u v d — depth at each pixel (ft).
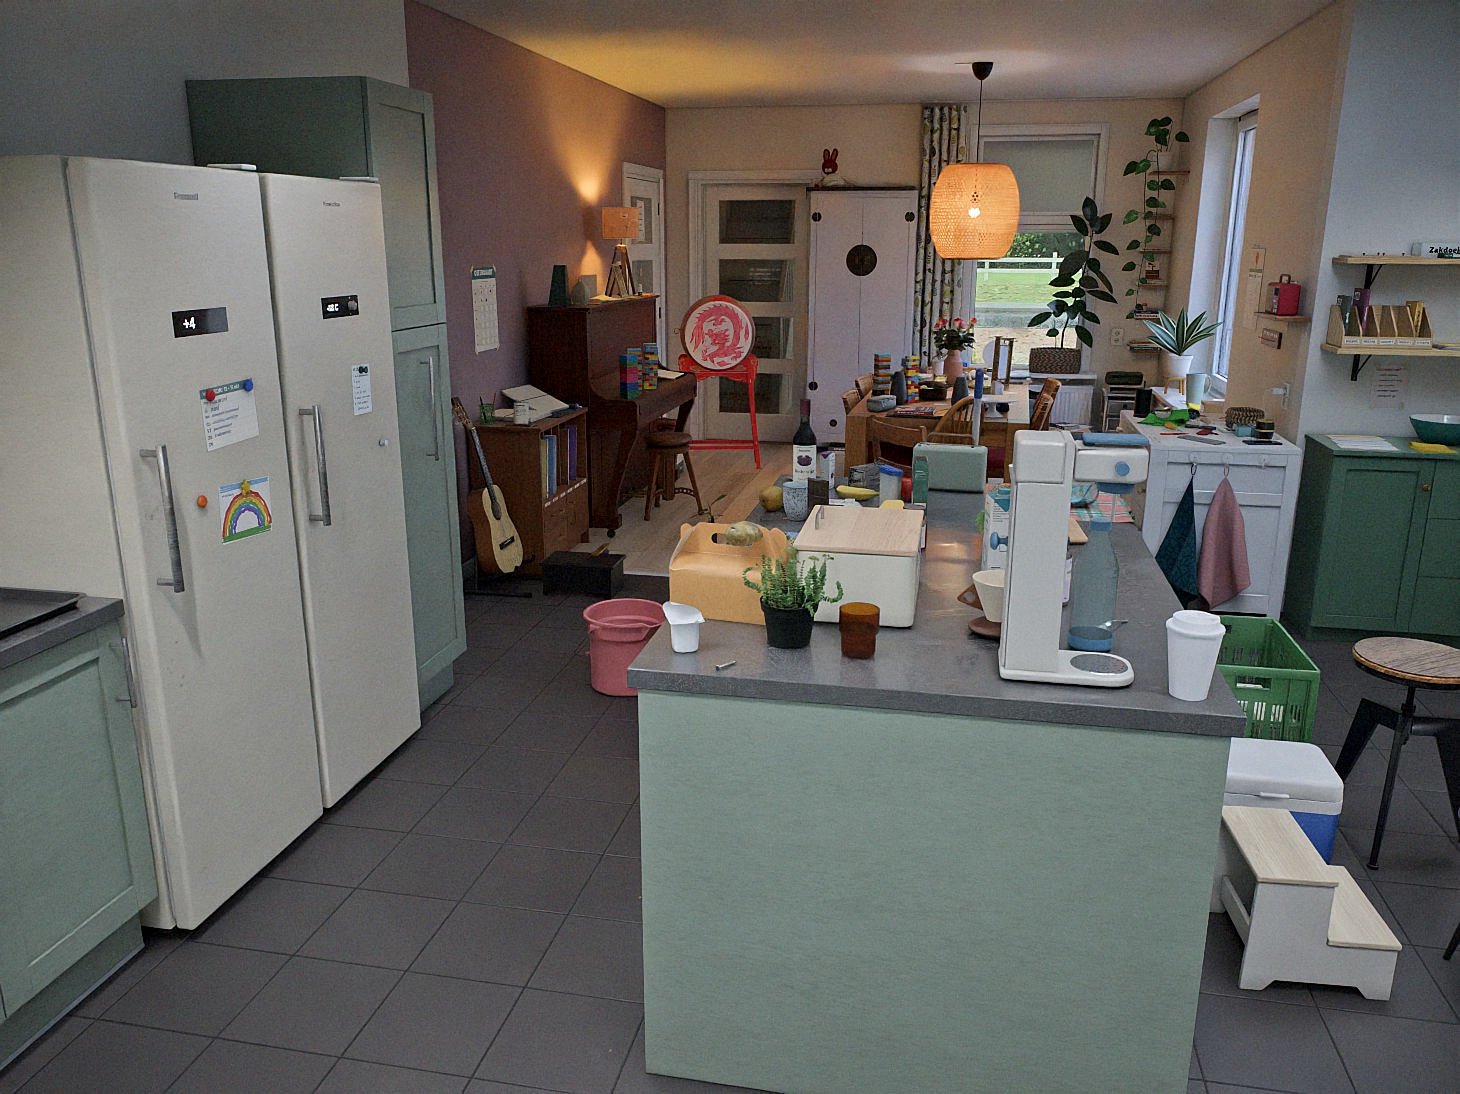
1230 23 17.832
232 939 9.236
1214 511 16.169
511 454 18.588
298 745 10.456
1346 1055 7.954
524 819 11.149
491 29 18.501
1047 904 6.842
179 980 8.725
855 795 6.912
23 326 7.996
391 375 11.791
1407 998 8.552
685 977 7.498
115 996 8.540
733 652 7.258
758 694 6.852
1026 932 6.918
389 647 12.066
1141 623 7.824
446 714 13.596
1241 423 17.470
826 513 8.522
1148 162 26.111
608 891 9.926
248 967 8.882
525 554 19.000
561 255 22.681
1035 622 6.681
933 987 7.144
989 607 7.487
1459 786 10.598
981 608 7.583
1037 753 6.610
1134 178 27.850
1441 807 11.428
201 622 9.000
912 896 7.010
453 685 14.475
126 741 8.521
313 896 9.840
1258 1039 8.111
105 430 8.125
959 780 6.751
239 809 9.624
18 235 7.819
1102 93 26.484
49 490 8.305
